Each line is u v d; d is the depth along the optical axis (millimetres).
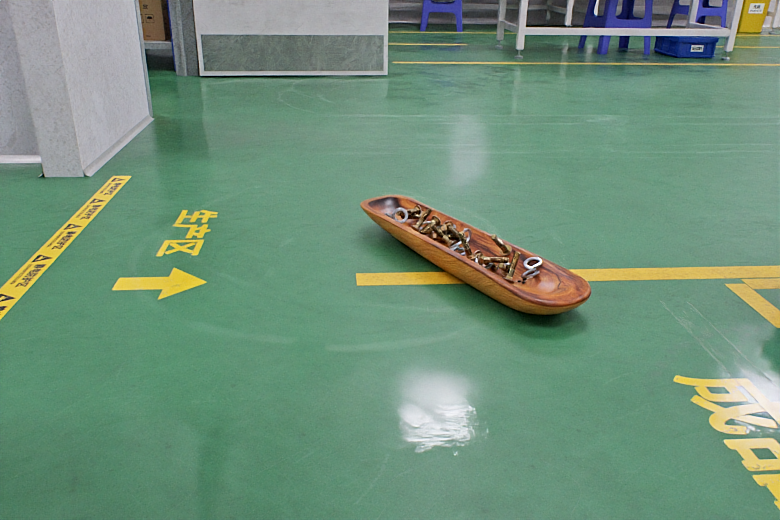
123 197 1612
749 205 1635
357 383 922
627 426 846
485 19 6214
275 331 1046
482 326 1072
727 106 2780
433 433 827
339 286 1194
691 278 1248
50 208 1534
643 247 1382
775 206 1632
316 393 899
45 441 802
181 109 2545
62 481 741
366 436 820
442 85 3130
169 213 1517
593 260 1317
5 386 902
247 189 1683
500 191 1702
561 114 2578
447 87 3083
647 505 723
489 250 1241
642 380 940
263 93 2871
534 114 2569
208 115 2457
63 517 694
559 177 1822
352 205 1587
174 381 919
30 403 869
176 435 816
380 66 3305
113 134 1997
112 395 888
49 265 1251
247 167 1859
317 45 3225
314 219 1498
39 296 1140
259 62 3222
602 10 6263
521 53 4273
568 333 1056
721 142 2213
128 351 987
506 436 824
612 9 4217
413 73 3446
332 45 3234
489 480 754
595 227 1482
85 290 1163
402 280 1219
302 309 1113
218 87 2985
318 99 2770
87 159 1784
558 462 783
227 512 704
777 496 737
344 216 1518
